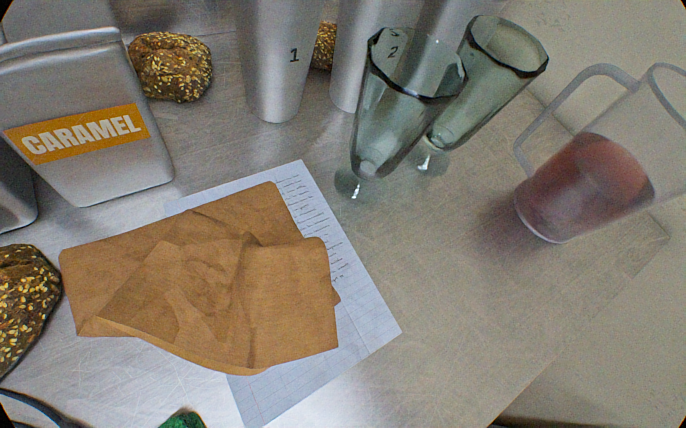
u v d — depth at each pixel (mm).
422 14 407
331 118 446
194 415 247
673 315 532
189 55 395
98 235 300
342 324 313
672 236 498
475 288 367
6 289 233
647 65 453
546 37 553
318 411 273
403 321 329
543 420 891
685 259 492
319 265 283
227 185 357
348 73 400
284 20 287
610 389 682
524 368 334
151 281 270
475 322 347
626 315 601
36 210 288
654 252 467
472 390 311
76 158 254
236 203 346
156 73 379
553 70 562
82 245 287
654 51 440
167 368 263
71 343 256
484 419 301
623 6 451
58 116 219
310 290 276
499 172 472
